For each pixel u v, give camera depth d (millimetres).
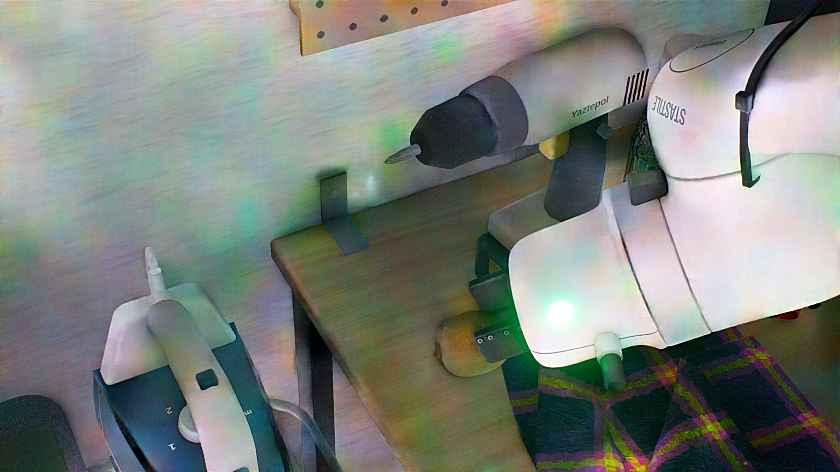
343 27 807
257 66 819
